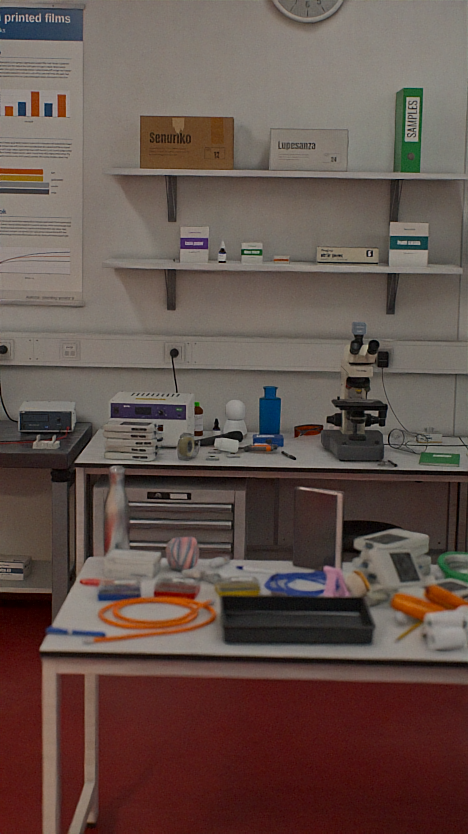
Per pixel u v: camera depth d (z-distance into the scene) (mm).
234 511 5295
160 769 4362
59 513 5329
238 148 5786
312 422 5959
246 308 5890
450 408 5932
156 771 4346
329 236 5832
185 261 5626
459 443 5775
